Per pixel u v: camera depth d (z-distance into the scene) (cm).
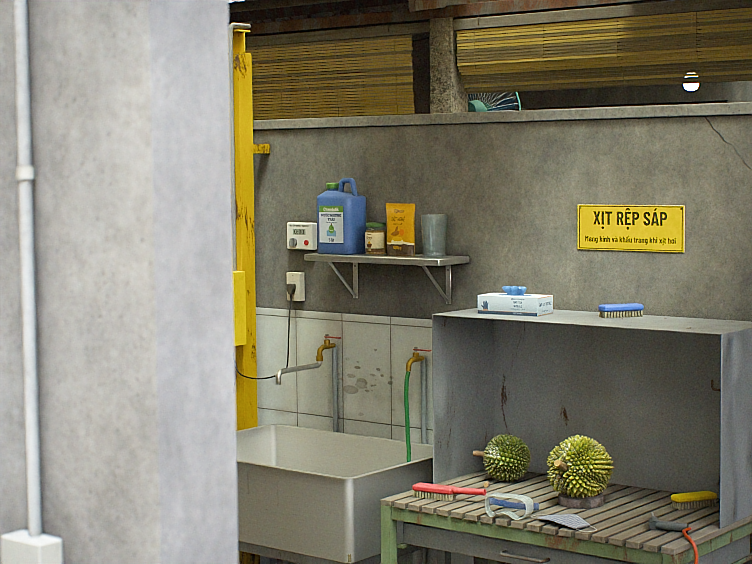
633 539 445.9
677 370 505.4
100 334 165.6
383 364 590.2
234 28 615.1
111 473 166.0
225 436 169.0
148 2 157.2
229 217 168.0
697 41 634.6
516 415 547.8
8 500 178.0
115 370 164.4
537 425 542.3
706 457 500.8
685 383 503.9
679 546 437.3
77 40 164.7
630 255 518.6
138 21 158.4
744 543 482.7
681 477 507.2
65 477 171.1
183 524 164.3
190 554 165.4
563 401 534.7
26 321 170.8
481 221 557.0
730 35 625.0
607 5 666.5
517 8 690.5
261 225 627.5
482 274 558.4
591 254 528.4
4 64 173.0
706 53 633.3
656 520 457.9
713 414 498.1
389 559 502.5
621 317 502.9
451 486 501.5
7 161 173.8
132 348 162.4
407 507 498.2
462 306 565.1
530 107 1095.5
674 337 505.3
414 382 581.1
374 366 593.2
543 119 535.7
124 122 160.8
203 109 164.2
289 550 528.4
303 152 610.1
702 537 448.6
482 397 548.0
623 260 520.5
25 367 171.3
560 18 675.3
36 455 172.2
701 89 1009.3
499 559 481.4
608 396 522.9
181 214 162.2
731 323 482.3
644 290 516.1
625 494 506.7
